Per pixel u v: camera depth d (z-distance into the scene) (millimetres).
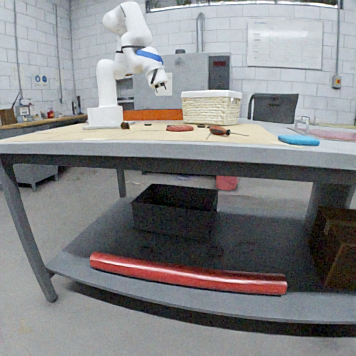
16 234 1594
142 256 1088
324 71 2677
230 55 2210
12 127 2214
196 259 1058
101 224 1392
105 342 810
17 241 1502
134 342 819
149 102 2587
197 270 864
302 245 1103
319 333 777
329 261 793
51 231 1666
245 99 3150
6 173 736
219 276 829
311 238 1063
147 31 708
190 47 3078
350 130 867
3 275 1139
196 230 1195
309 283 837
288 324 854
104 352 764
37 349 734
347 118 2796
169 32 3067
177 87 2437
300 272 910
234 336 832
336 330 771
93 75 3641
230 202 2156
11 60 2423
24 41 2553
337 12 2304
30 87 2837
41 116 3017
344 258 725
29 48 2668
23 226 827
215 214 1401
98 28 3302
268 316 709
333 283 776
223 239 1214
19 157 677
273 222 1360
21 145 615
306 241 1134
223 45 2946
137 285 895
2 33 2184
